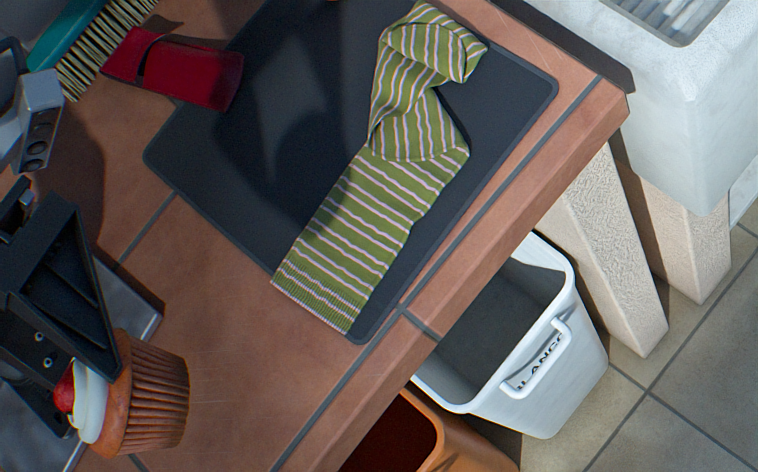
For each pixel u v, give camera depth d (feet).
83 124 2.478
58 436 2.071
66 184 2.407
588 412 5.039
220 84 2.459
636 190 4.008
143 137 2.456
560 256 3.628
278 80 2.500
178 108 2.477
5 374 2.039
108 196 2.391
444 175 2.377
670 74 2.577
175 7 2.617
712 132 2.896
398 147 2.392
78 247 1.421
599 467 4.934
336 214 2.345
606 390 5.081
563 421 4.954
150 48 2.551
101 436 1.400
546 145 2.423
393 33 2.471
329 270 2.288
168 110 2.485
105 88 2.521
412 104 2.425
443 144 2.376
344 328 2.238
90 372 1.395
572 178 2.522
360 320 2.253
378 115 2.384
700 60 2.580
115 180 2.408
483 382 5.084
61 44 2.366
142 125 2.470
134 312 2.229
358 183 2.375
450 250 2.325
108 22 2.548
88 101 2.506
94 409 1.380
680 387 5.085
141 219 2.364
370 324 2.249
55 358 1.520
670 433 4.997
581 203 2.967
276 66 2.516
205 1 2.619
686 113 2.657
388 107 2.420
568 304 3.744
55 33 2.372
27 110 1.425
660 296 5.265
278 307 2.274
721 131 2.971
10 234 1.440
